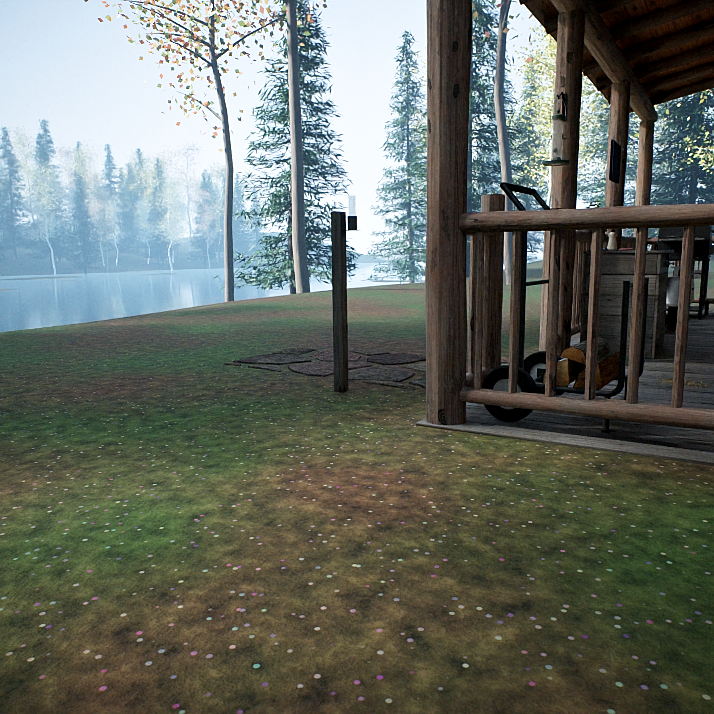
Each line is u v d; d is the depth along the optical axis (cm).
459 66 253.6
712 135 1936.5
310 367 423.6
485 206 316.3
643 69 652.9
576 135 431.7
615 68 555.1
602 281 449.8
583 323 460.6
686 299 228.4
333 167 1914.6
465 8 250.7
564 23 421.8
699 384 355.3
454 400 275.7
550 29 495.6
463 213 264.9
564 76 425.8
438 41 252.5
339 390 351.2
